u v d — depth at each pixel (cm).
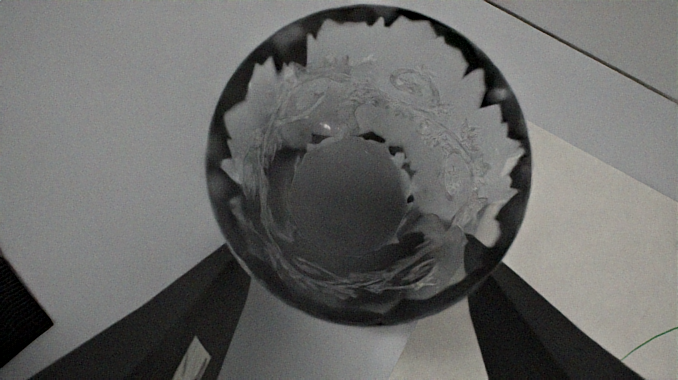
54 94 17.7
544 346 6.4
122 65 17.9
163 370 6.7
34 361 16.3
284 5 18.4
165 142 17.5
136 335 6.6
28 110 17.6
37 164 17.3
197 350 7.7
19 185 17.2
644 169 17.9
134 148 17.5
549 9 17.3
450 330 16.8
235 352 16.5
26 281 16.7
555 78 18.3
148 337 6.5
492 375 8.5
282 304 16.8
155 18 18.2
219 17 18.3
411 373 16.6
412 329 16.8
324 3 18.5
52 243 16.9
